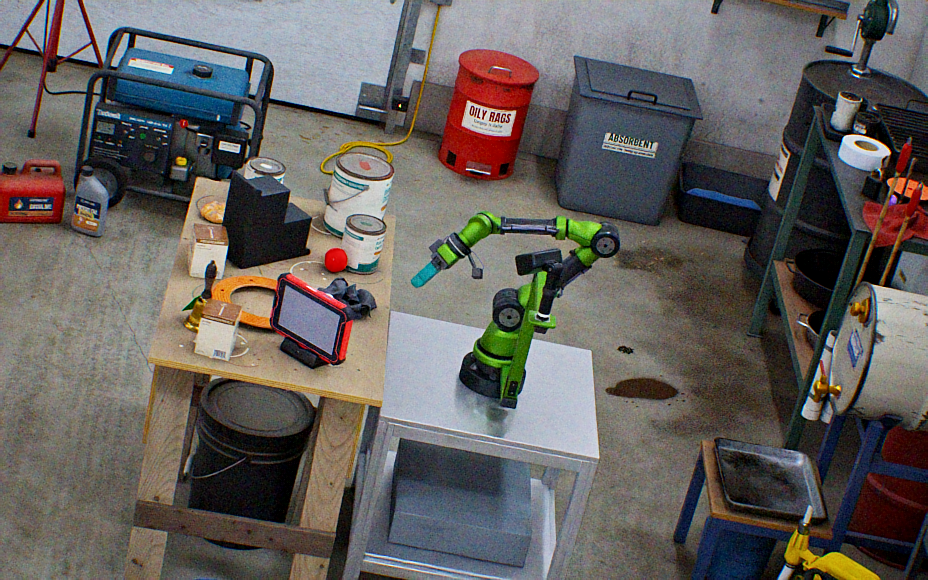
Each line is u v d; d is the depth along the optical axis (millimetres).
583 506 5436
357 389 5078
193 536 5693
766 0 7876
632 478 6449
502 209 7949
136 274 6900
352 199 5707
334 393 5047
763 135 8436
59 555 5485
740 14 8208
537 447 5358
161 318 5172
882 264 8087
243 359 5086
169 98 7173
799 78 8323
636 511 6288
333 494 5310
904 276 7164
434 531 5579
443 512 5595
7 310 6520
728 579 5990
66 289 6714
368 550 5547
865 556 6339
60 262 6860
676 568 6064
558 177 8197
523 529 5606
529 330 5263
